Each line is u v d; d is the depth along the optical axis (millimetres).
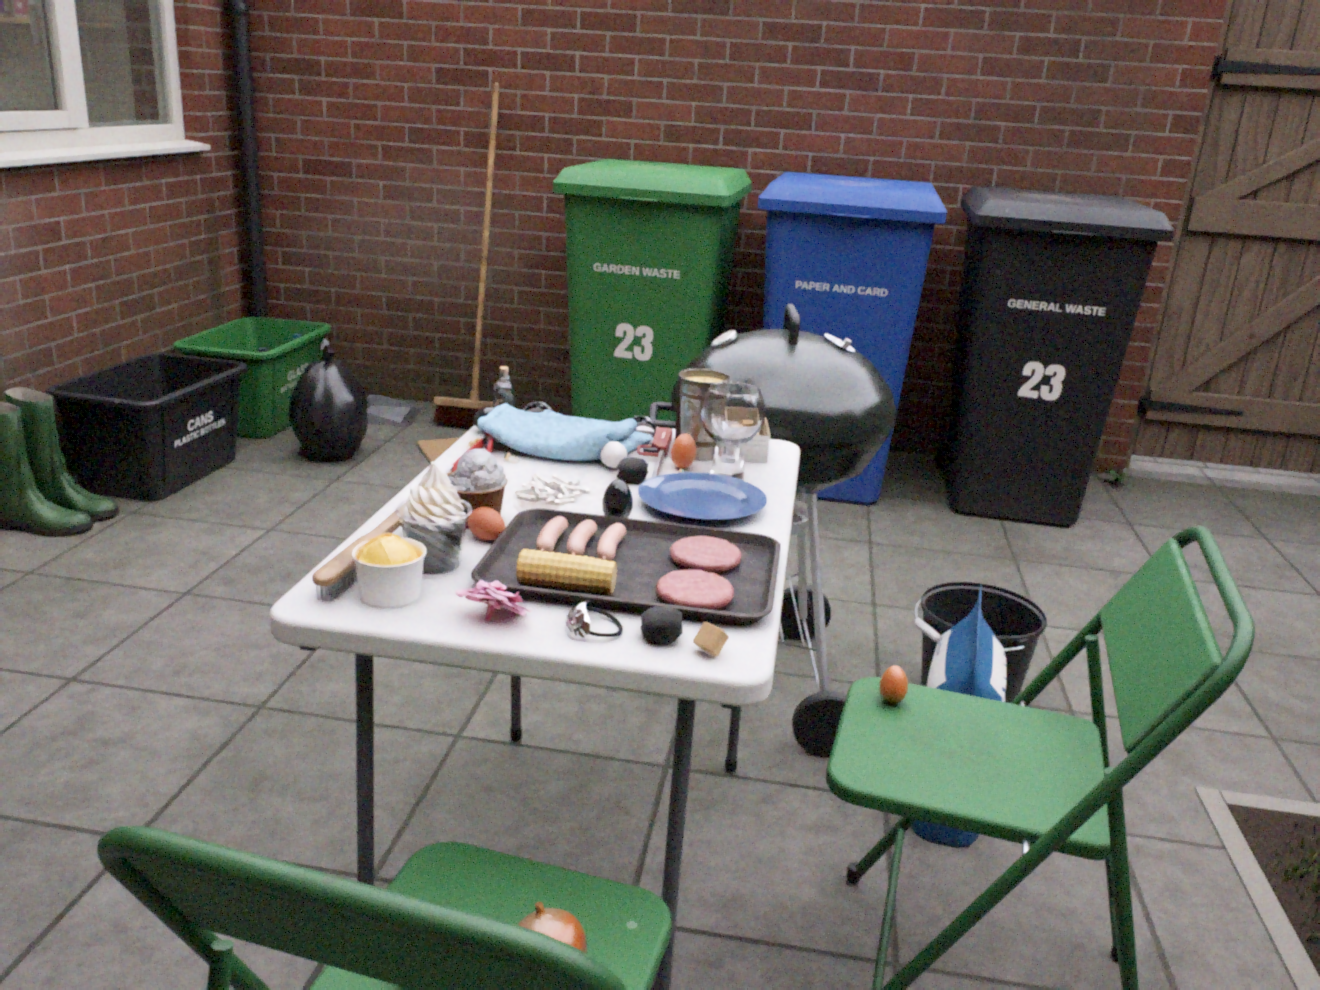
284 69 4234
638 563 1452
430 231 4358
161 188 3881
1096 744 1602
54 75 3397
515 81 4111
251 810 2036
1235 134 3895
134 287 3791
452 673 2543
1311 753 2443
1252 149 3902
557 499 1663
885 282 3441
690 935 1804
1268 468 4267
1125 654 1461
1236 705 2624
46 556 2996
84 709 2314
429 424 4319
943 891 1942
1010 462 3608
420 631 1247
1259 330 4081
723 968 1741
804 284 3493
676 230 3486
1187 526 3755
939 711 1663
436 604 1312
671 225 3483
